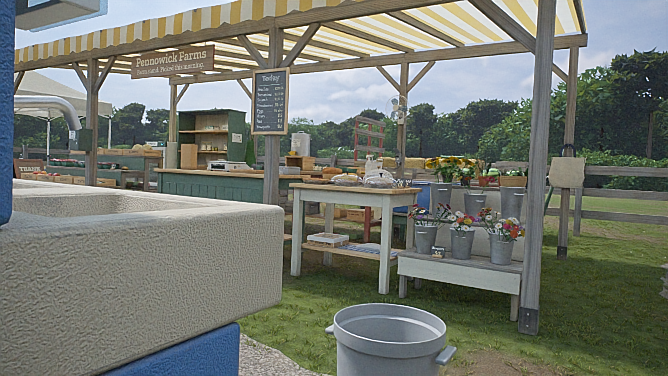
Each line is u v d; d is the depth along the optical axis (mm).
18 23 606
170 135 8475
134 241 498
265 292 702
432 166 3680
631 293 3603
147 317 518
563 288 3717
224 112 7352
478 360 2214
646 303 3368
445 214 3484
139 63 4577
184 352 568
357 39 5215
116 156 6081
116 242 479
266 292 704
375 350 1317
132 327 501
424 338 1592
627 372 2148
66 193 830
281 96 3552
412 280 3775
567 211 4949
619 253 5594
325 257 4205
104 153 6280
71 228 440
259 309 695
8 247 391
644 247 6148
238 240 642
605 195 6922
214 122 7711
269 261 706
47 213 785
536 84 2577
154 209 828
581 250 5539
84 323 453
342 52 5828
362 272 3990
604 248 5946
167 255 537
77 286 445
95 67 5016
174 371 556
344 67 6460
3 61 380
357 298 3185
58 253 428
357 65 6346
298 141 6390
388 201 3290
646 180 46569
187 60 4194
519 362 2211
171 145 7698
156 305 527
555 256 5196
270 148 3628
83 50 4625
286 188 4198
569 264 4640
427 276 3110
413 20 4226
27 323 407
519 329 2632
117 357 487
